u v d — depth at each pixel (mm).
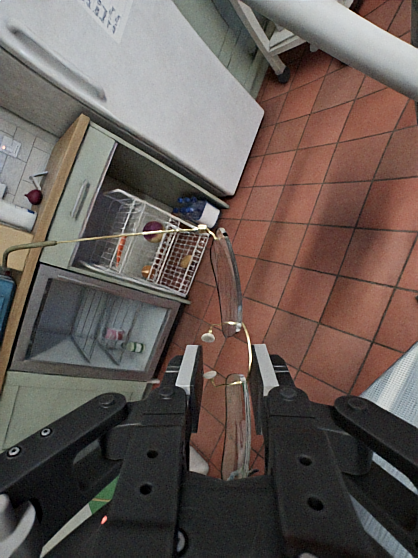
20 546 51
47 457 63
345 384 874
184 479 57
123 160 1319
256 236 1336
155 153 1253
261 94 1539
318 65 1263
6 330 1062
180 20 1047
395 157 906
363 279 907
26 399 1211
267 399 87
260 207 1356
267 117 1456
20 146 1365
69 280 1130
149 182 1551
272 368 99
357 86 1080
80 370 1322
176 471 52
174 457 55
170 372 110
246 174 1487
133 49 984
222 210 1576
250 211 1403
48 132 1423
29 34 778
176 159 1245
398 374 122
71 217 1099
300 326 1055
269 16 152
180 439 60
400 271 822
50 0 826
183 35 1069
